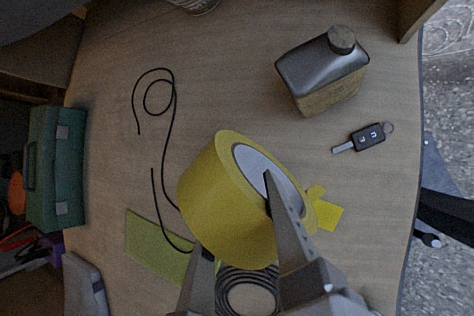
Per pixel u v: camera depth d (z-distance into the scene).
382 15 0.324
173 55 0.518
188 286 0.085
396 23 0.314
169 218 0.512
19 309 1.151
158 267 0.522
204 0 0.429
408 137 0.315
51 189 0.546
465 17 0.821
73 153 0.631
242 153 0.145
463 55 0.813
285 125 0.410
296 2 0.396
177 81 0.509
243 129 0.442
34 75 0.623
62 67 0.718
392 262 0.315
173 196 0.507
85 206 0.673
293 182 0.150
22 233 1.382
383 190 0.335
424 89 0.868
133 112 0.560
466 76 0.806
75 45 0.752
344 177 0.366
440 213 0.507
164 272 0.513
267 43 0.424
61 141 0.578
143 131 0.548
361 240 0.347
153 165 0.532
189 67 0.497
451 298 0.822
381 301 0.317
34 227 1.498
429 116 0.860
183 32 0.510
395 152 0.327
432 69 0.851
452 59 0.824
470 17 0.817
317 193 0.206
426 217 0.602
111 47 0.638
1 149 1.323
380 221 0.334
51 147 0.541
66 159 0.603
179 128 0.503
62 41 0.694
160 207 0.523
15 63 0.581
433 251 0.839
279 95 0.415
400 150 0.322
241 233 0.095
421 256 0.858
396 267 0.311
